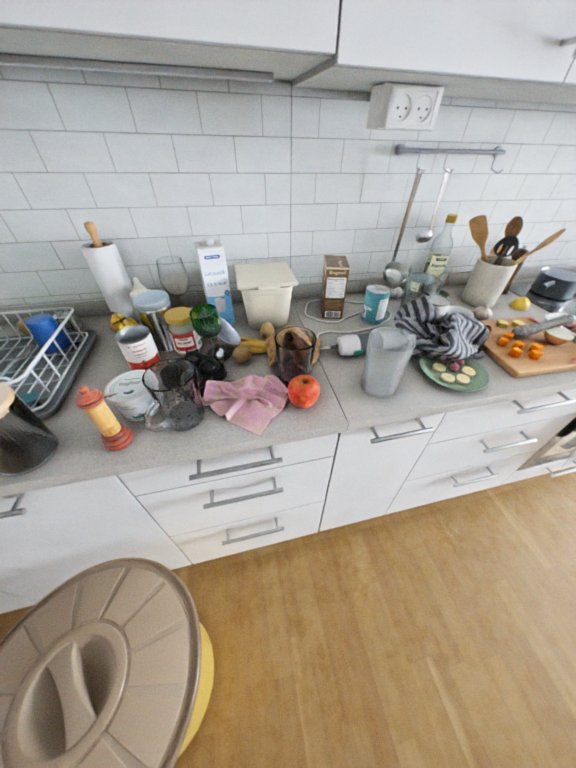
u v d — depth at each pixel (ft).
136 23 1.160
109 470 1.652
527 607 3.508
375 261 3.276
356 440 2.298
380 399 2.103
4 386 1.459
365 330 2.832
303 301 3.279
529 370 2.308
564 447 3.474
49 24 1.114
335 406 2.038
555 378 2.339
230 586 3.594
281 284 2.451
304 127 2.314
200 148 2.245
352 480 2.815
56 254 2.492
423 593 3.589
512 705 2.900
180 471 1.998
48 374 2.191
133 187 2.309
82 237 2.454
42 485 1.601
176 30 1.196
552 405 2.427
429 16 1.346
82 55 1.533
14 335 2.612
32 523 1.997
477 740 2.726
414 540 4.055
